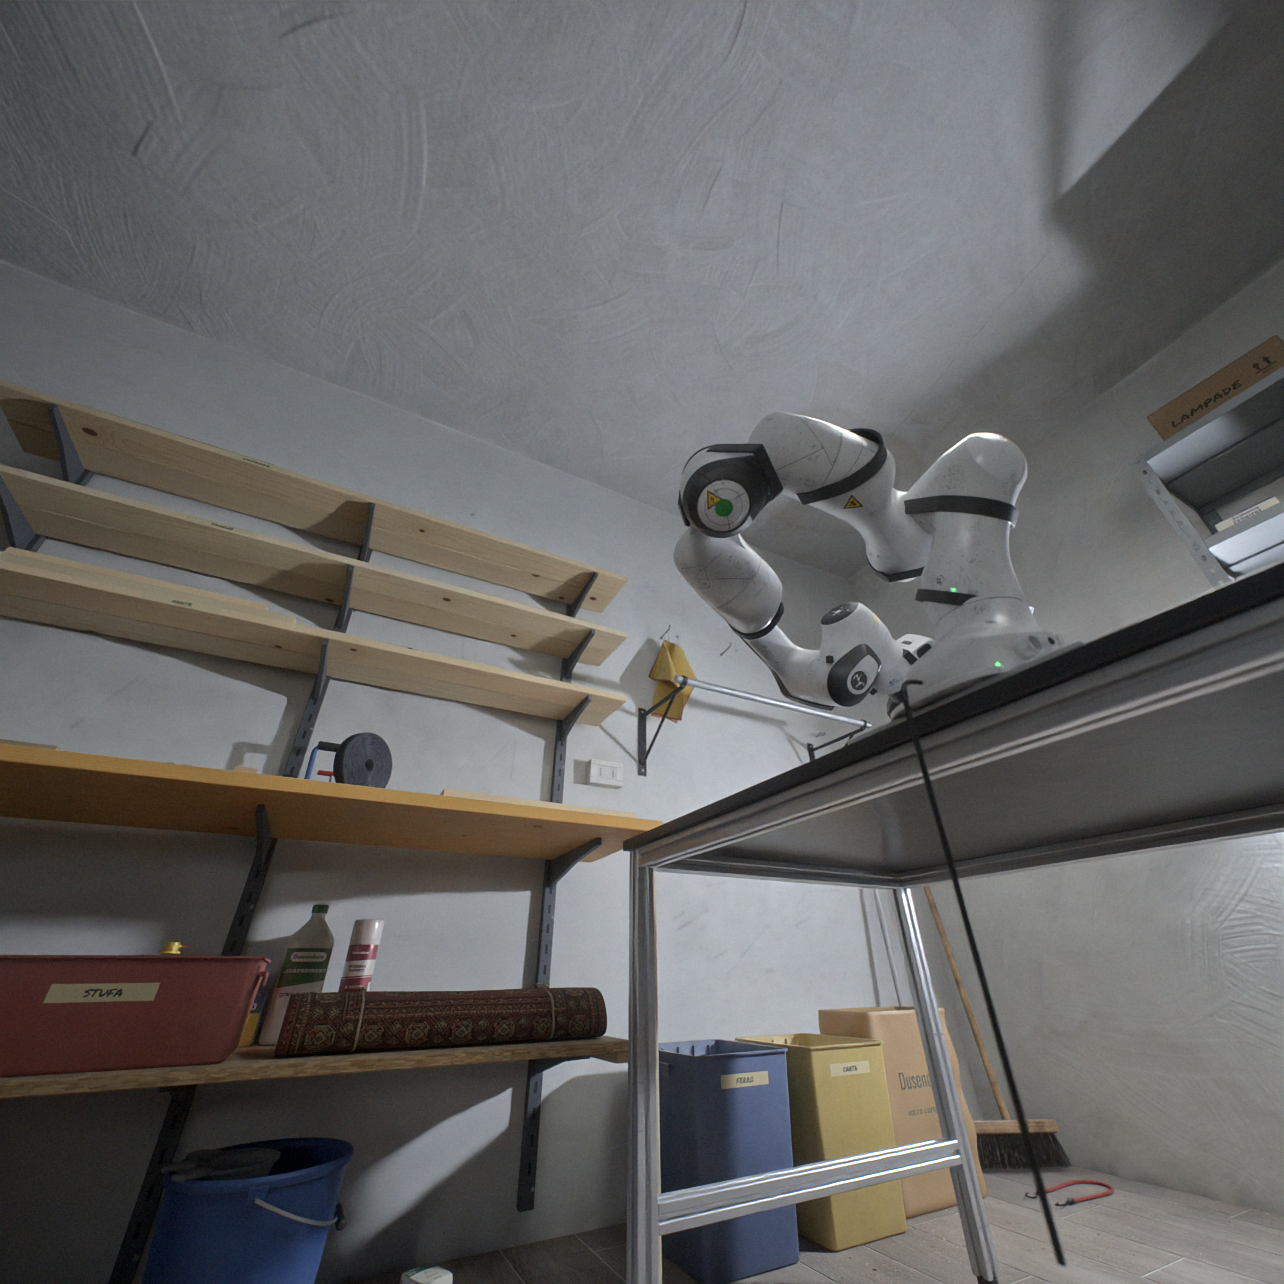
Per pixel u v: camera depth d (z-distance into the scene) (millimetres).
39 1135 1003
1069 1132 1719
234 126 1470
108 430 1425
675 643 2234
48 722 1271
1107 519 2040
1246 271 1795
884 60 1370
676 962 1693
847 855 1180
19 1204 960
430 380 2106
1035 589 2216
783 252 1733
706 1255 1070
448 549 1835
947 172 1559
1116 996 1697
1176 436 1539
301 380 2045
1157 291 1840
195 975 903
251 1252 808
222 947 1232
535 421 2260
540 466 2428
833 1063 1359
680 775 2019
